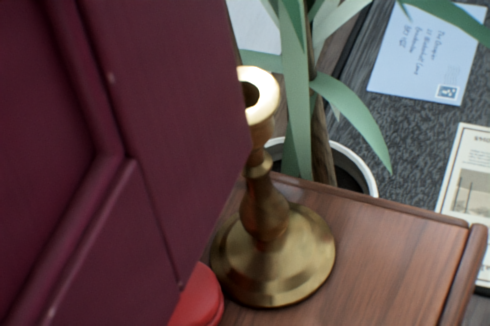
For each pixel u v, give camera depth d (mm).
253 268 838
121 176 410
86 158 403
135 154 414
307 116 868
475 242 853
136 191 420
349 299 836
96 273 405
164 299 467
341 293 840
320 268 843
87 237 397
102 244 404
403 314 824
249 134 514
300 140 891
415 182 1437
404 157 1460
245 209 808
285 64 838
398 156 1462
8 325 373
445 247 850
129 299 436
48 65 365
